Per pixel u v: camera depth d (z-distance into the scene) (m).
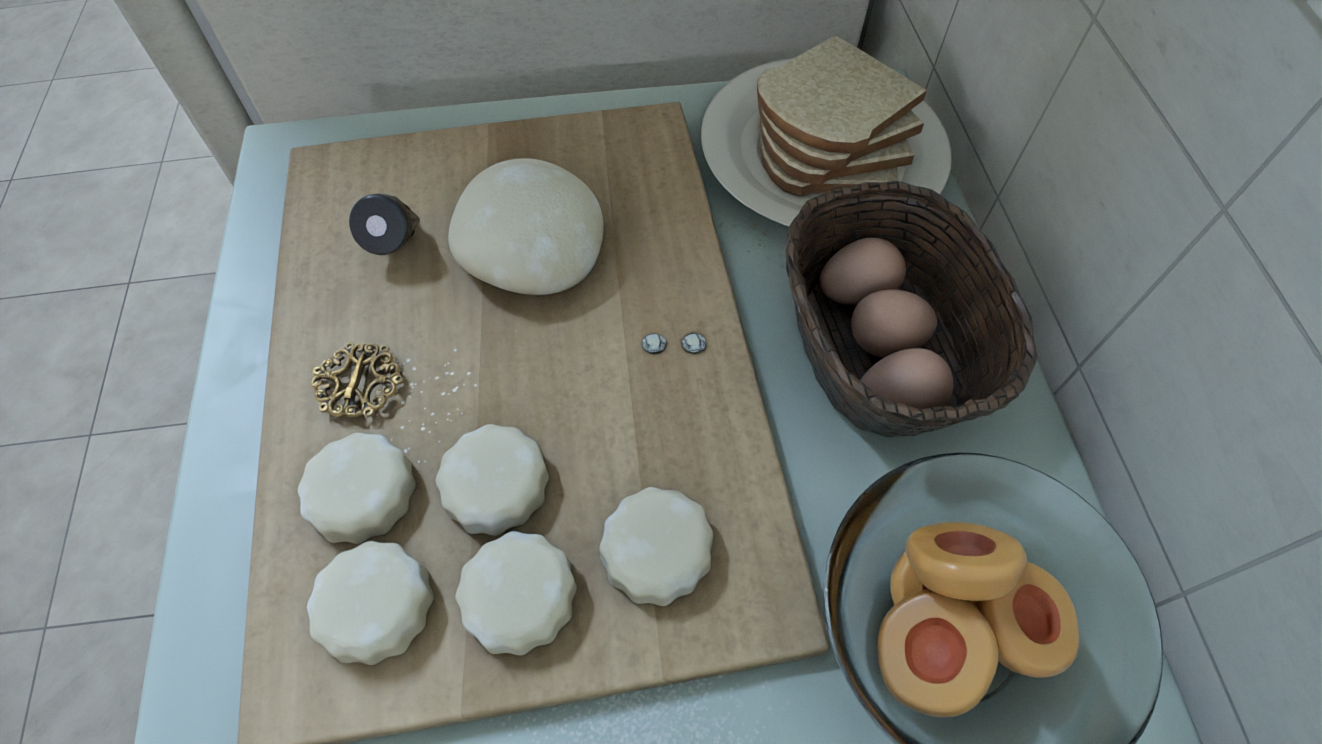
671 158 0.559
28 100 1.683
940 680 0.350
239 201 0.552
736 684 0.394
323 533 0.396
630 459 0.439
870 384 0.448
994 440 0.467
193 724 0.378
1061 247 0.492
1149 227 0.410
